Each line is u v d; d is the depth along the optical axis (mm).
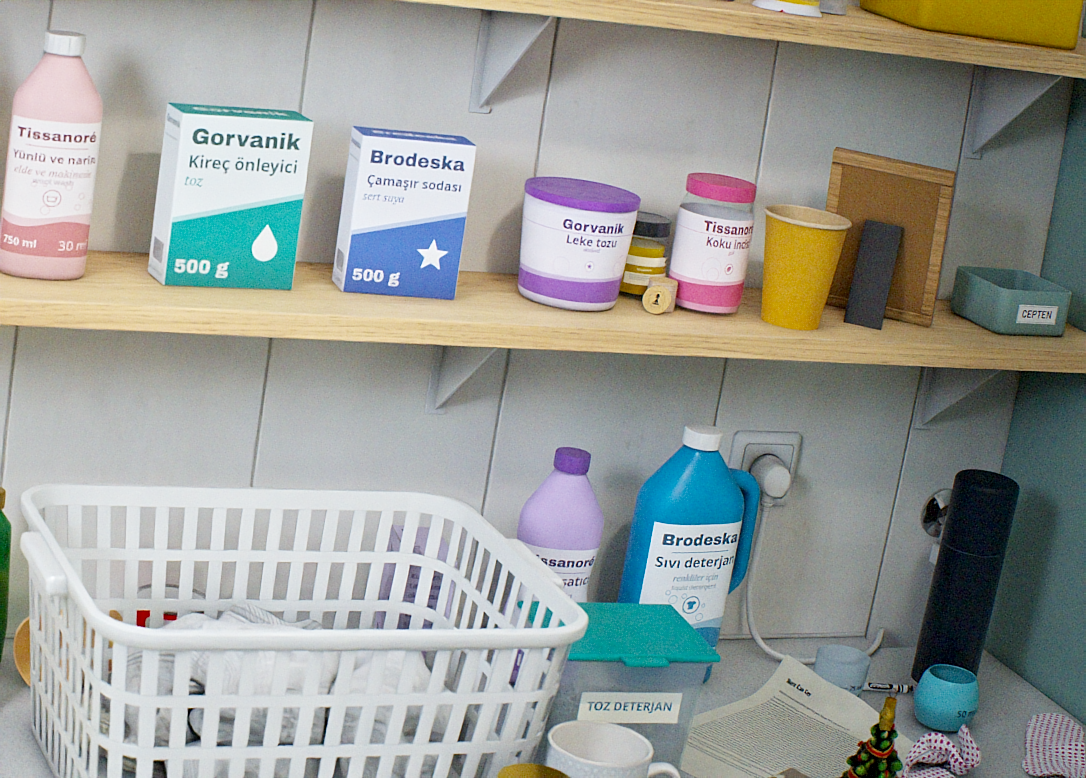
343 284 2241
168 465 2375
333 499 2249
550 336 2216
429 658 2270
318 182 2333
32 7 2218
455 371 2376
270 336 2147
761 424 2534
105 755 2109
